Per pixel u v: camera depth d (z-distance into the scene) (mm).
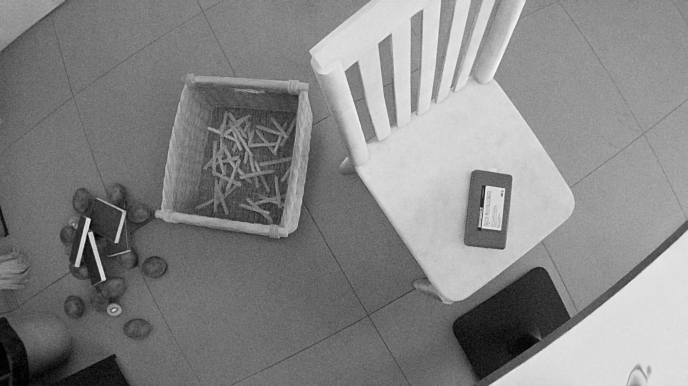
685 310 470
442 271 789
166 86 1301
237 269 1218
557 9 1323
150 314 1201
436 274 789
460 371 1166
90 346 1186
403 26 507
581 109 1271
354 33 442
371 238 1225
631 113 1267
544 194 806
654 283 477
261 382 1170
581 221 1220
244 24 1326
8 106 1310
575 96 1277
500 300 1174
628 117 1265
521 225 798
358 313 1196
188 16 1337
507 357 1149
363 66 533
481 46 1303
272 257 1222
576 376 464
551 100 1276
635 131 1258
